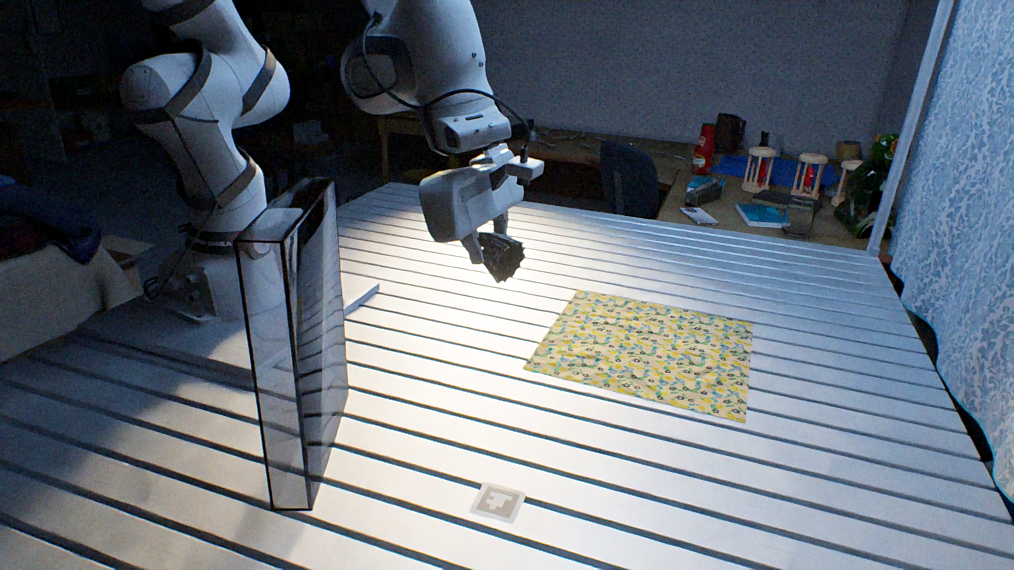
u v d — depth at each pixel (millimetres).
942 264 1090
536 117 3530
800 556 630
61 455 715
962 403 886
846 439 806
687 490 708
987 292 860
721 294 1199
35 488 667
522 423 807
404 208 1592
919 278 1148
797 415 850
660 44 3178
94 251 2262
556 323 1059
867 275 1328
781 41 2997
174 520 636
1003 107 958
